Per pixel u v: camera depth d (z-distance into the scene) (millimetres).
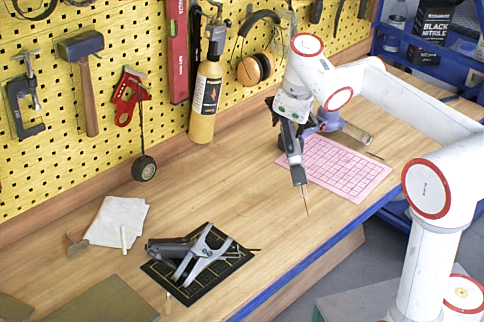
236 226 1680
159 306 1453
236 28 1809
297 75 1451
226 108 1958
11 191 1484
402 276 1265
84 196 1703
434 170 1066
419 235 1171
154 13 1548
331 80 1377
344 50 2368
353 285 2706
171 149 1884
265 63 1870
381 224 3025
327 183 1839
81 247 1578
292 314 2565
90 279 1509
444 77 2392
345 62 2418
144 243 1613
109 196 1728
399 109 1330
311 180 1847
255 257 1592
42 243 1596
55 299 1455
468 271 2804
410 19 2847
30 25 1310
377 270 2783
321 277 2724
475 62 2216
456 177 1059
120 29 1493
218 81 1691
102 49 1421
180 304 1461
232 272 1543
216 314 1443
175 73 1651
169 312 1432
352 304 1613
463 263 2842
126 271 1534
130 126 1678
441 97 2270
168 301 1407
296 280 2609
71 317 1344
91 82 1456
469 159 1086
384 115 2156
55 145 1516
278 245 1630
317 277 2705
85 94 1460
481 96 2222
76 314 1351
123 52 1535
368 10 2320
